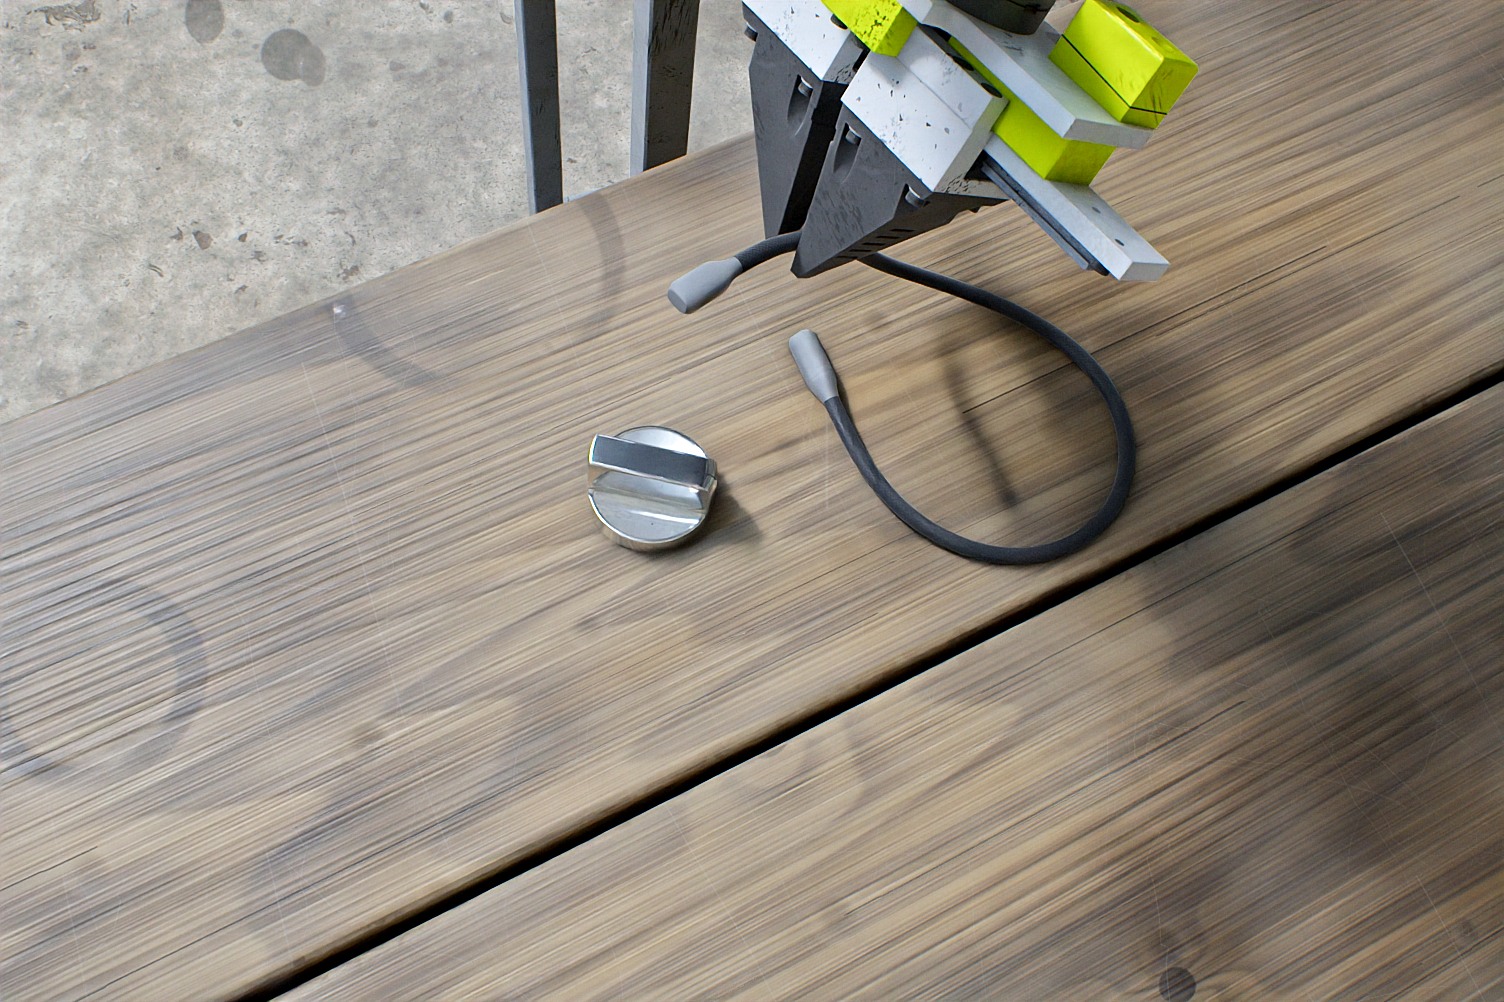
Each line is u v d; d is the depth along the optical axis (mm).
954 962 534
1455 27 699
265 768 536
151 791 530
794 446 597
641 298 614
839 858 543
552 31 1256
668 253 622
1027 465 603
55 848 521
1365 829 564
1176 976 539
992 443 605
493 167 1674
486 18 1741
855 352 614
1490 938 553
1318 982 543
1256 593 593
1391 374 632
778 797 549
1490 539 610
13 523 559
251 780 534
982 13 444
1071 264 637
